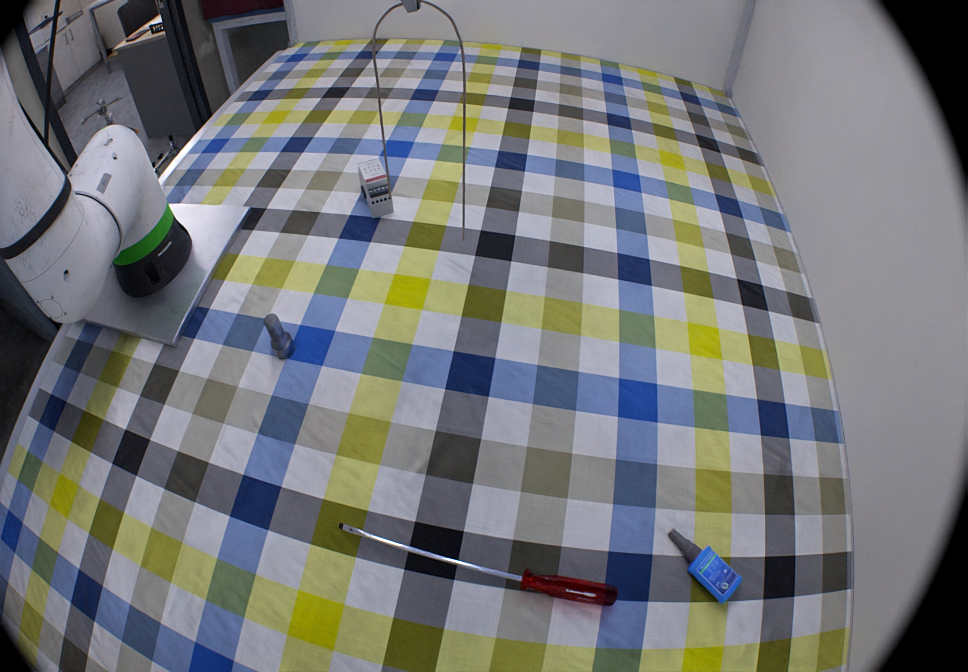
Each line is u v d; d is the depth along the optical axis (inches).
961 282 11.56
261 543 19.00
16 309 60.14
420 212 30.25
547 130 35.74
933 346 13.66
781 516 18.85
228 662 15.73
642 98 39.86
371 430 22.19
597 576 18.23
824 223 25.24
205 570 18.05
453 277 27.22
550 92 39.49
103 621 15.73
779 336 24.83
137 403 22.70
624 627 16.85
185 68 75.17
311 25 46.73
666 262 27.95
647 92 40.70
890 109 16.11
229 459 21.19
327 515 19.88
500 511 20.03
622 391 23.14
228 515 19.63
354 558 18.84
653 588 17.71
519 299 26.33
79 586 16.49
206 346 24.80
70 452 20.71
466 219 29.84
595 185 31.91
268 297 26.64
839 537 17.64
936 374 13.22
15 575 15.81
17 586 15.47
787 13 26.75
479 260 27.92
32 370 62.69
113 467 20.49
